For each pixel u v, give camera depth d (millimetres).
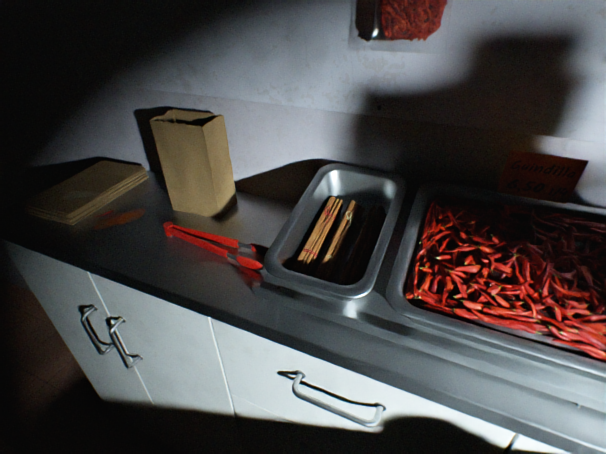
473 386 427
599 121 473
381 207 603
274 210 760
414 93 548
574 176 490
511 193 543
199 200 727
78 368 1446
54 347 1530
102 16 709
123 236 688
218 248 624
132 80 766
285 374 582
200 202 729
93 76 807
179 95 761
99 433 1236
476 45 484
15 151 1153
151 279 587
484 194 557
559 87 471
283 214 747
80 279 715
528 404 409
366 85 571
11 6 823
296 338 489
